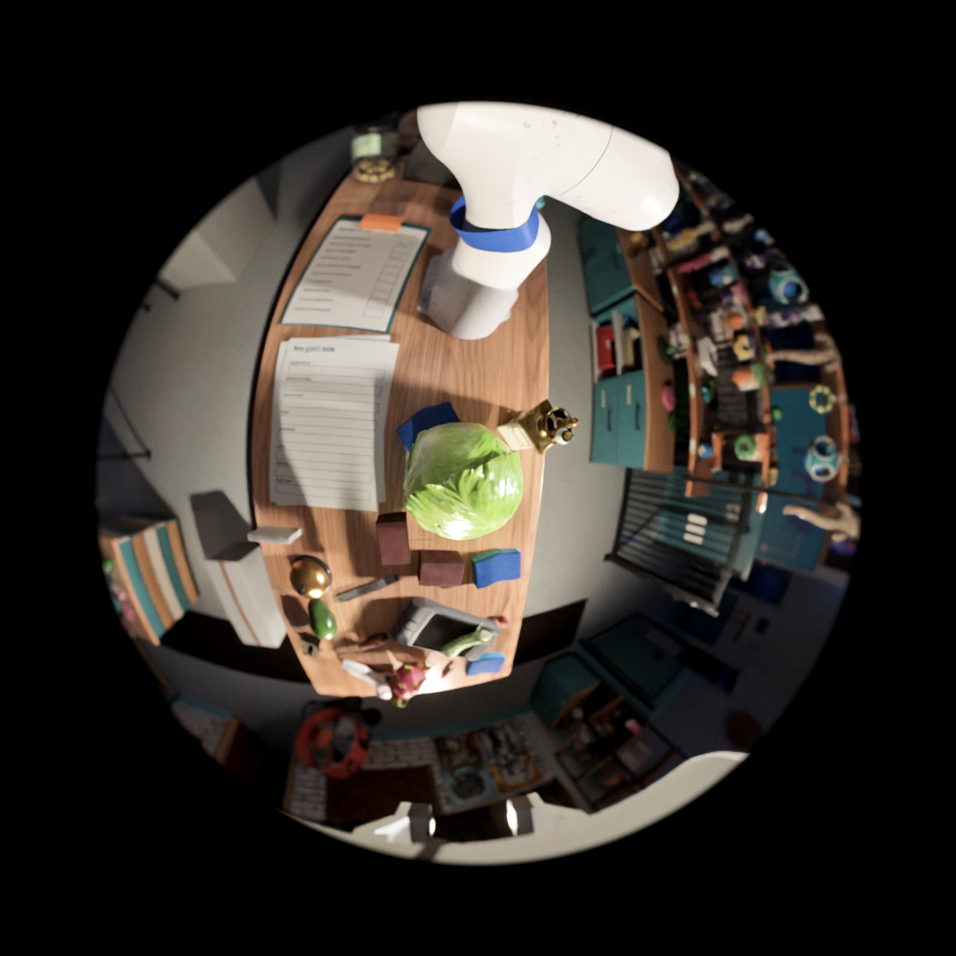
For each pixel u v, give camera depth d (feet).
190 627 2.341
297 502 1.018
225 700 2.579
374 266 0.914
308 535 1.073
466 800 2.608
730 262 1.074
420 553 1.240
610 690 4.818
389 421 1.150
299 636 1.091
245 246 1.545
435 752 4.466
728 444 6.419
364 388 1.061
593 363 5.142
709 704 3.955
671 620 10.890
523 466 1.453
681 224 1.744
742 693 3.349
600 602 6.854
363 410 1.079
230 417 2.711
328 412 1.015
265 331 2.652
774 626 4.026
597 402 4.981
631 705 3.880
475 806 2.416
